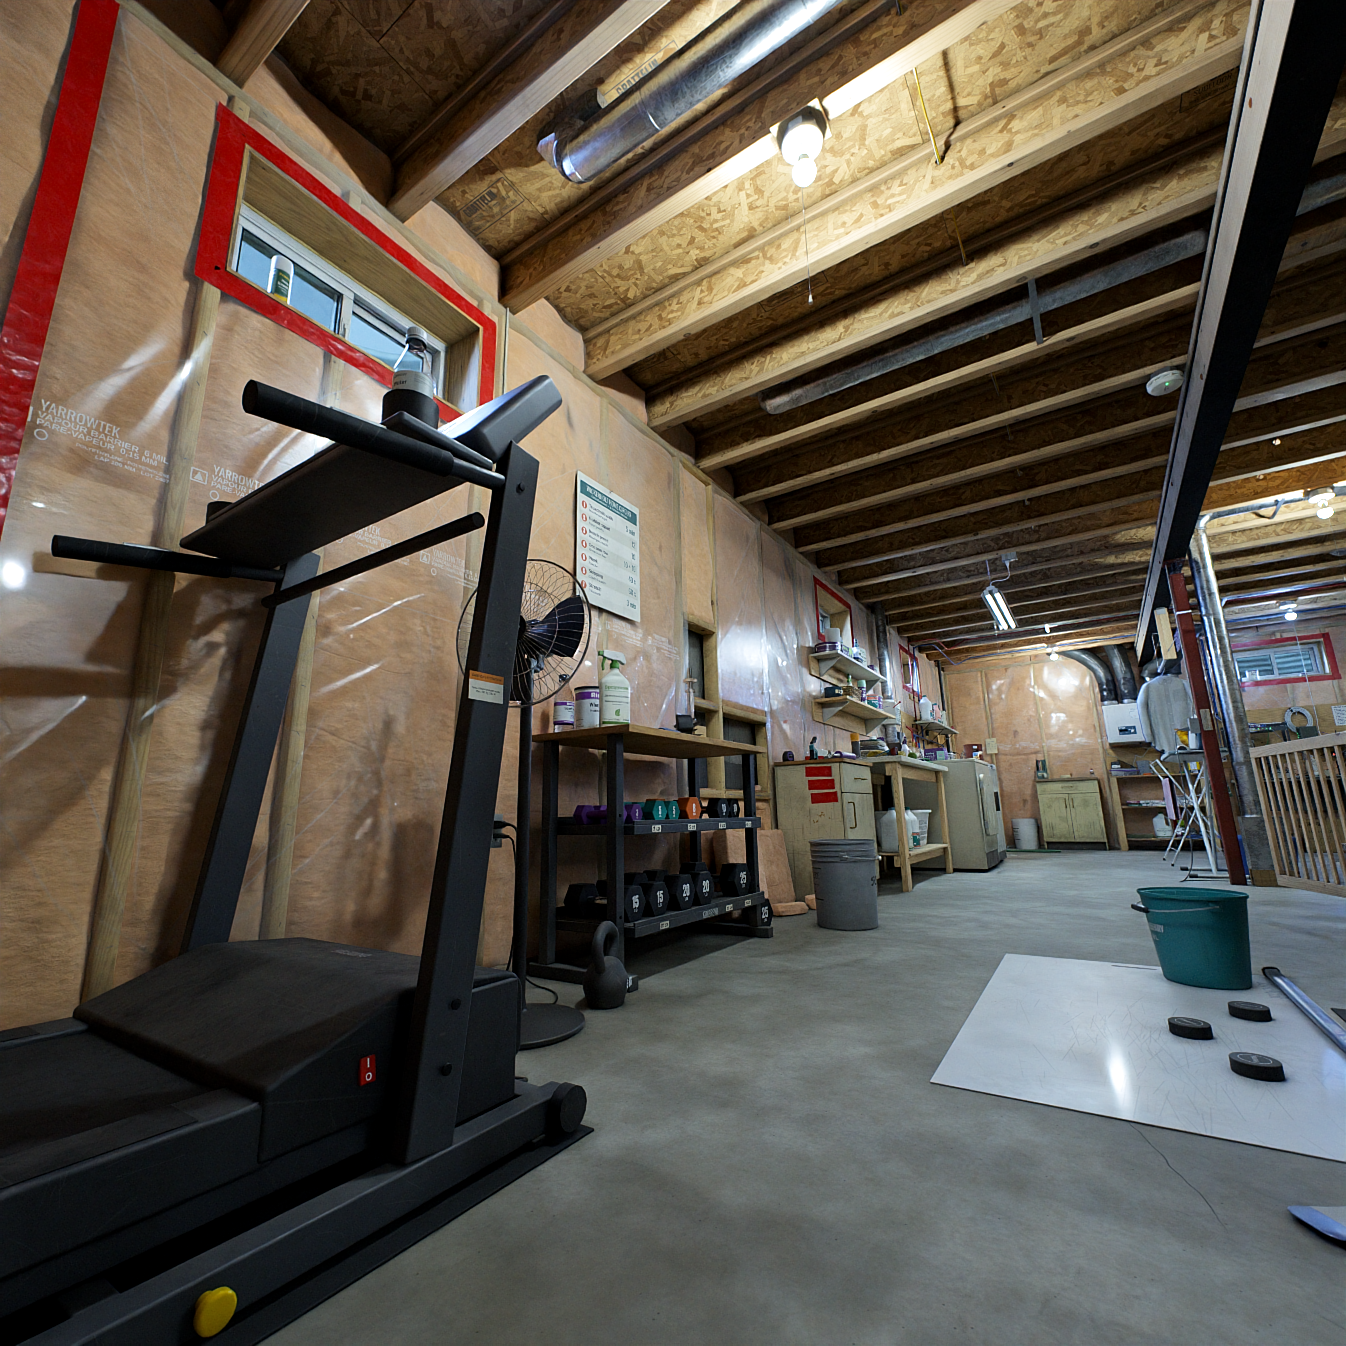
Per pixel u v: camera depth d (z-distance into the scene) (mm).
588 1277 710
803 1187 873
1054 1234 767
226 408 1585
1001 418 3251
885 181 2213
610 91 1958
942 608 6577
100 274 1406
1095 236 2238
